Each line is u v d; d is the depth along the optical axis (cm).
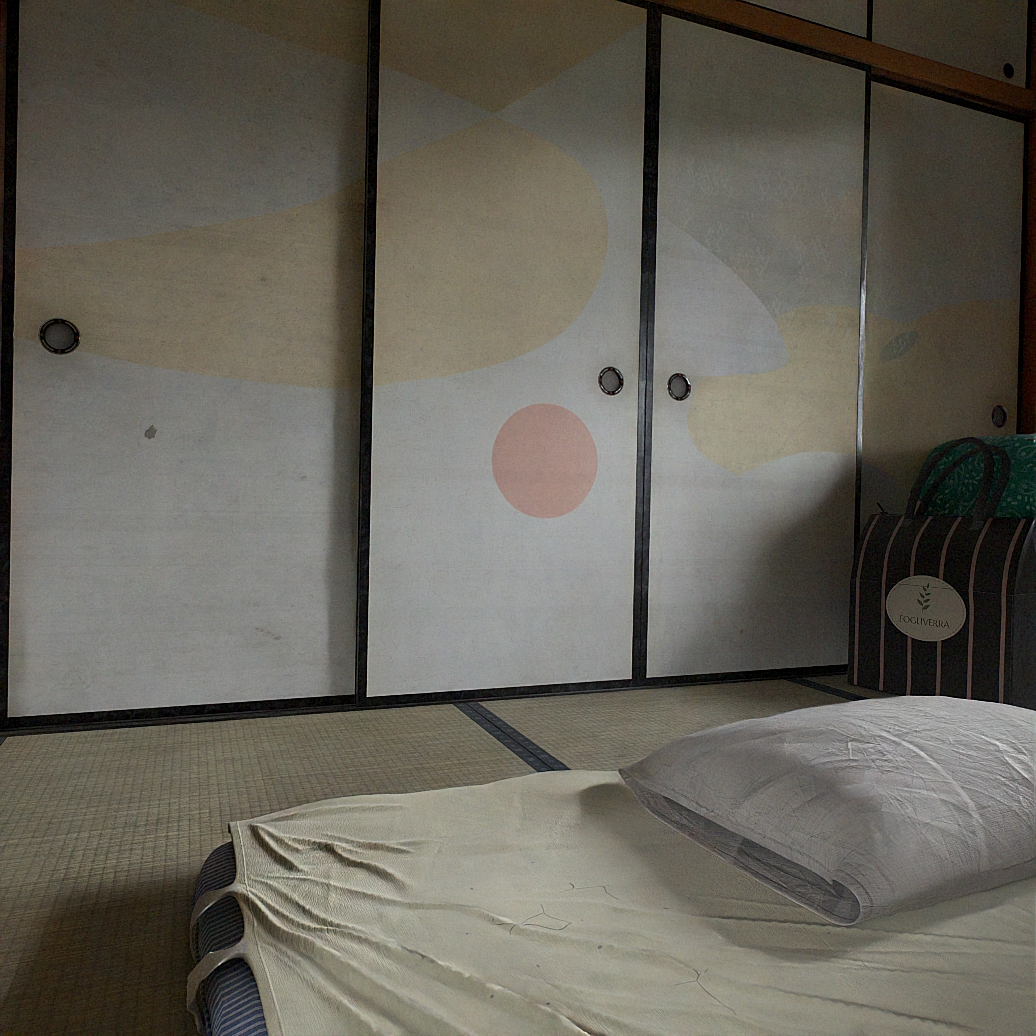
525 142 196.3
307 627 182.2
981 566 192.1
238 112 175.1
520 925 73.4
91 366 165.4
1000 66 260.2
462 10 190.0
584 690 204.4
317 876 82.6
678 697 201.1
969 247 256.4
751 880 83.8
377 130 182.8
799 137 226.9
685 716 182.9
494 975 66.0
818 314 230.3
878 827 78.3
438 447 189.4
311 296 181.4
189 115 171.5
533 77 196.9
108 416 166.7
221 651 175.5
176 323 171.2
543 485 199.5
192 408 172.6
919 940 72.8
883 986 65.6
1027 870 82.3
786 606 227.7
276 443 179.1
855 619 219.0
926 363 250.3
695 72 213.9
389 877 82.5
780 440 226.0
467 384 191.8
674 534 213.7
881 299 243.2
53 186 162.4
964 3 254.0
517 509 197.0
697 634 216.8
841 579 234.9
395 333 185.2
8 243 159.5
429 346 188.2
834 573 233.9
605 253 204.9
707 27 215.1
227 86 174.2
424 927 73.3
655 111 209.4
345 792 130.7
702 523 216.9
